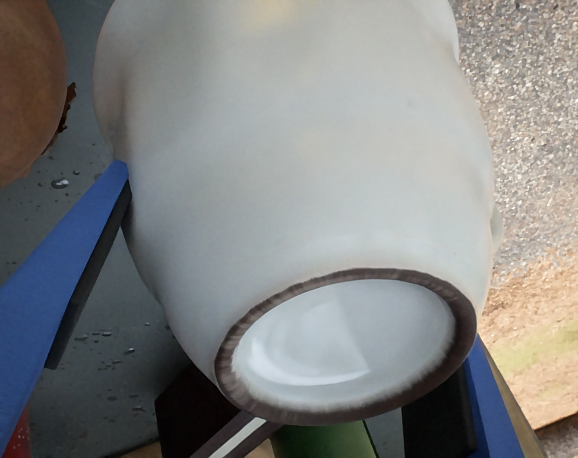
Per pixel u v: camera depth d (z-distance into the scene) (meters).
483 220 0.095
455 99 0.100
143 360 0.357
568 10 1.425
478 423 0.103
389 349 0.102
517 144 1.749
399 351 0.103
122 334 0.331
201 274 0.087
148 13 0.119
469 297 0.088
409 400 0.105
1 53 0.132
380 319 0.096
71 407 0.375
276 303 0.082
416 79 0.095
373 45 0.096
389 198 0.083
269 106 0.089
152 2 0.119
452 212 0.088
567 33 1.479
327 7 0.100
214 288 0.086
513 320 2.664
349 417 0.107
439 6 0.132
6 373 0.070
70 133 0.224
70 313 0.085
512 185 1.895
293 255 0.081
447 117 0.096
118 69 0.125
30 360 0.072
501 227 0.155
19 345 0.073
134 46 0.118
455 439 0.103
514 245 2.178
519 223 2.075
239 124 0.089
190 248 0.089
